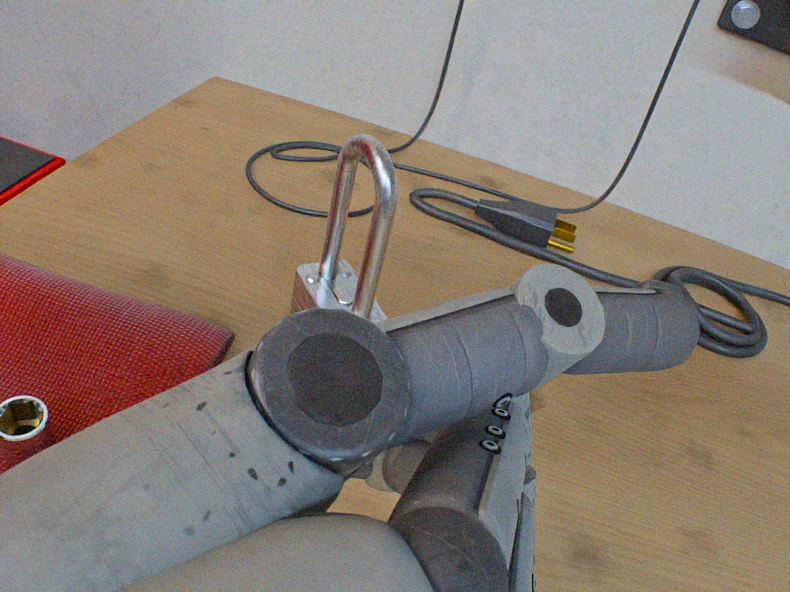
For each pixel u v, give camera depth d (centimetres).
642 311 10.4
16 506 5.3
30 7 53.3
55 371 23.9
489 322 9.0
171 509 5.6
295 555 5.8
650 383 32.7
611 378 32.3
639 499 26.4
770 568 24.6
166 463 5.9
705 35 40.2
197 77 53.1
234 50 50.7
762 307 41.7
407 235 38.7
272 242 35.2
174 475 5.8
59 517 5.2
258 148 43.3
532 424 28.6
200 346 26.1
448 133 50.0
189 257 32.6
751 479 28.6
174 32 51.1
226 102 48.2
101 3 51.2
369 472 15.5
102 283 29.6
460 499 7.5
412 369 8.2
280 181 40.5
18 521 5.2
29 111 60.7
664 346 10.6
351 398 7.4
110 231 32.8
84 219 33.1
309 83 50.7
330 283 26.3
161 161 39.4
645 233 46.1
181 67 53.0
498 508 7.6
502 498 8.0
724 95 42.1
